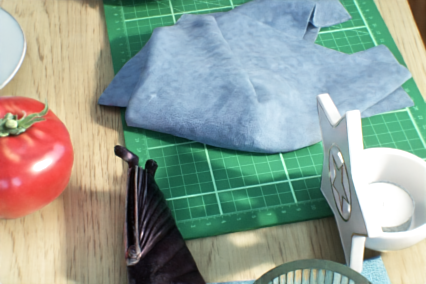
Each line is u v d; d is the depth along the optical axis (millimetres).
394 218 559
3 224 597
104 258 574
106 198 610
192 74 651
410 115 652
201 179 615
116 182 620
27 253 579
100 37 731
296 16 711
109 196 611
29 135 568
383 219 559
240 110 617
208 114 625
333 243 576
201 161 627
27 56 718
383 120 649
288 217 589
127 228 556
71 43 727
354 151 506
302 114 643
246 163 624
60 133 583
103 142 647
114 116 666
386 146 631
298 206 595
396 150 577
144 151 635
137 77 678
